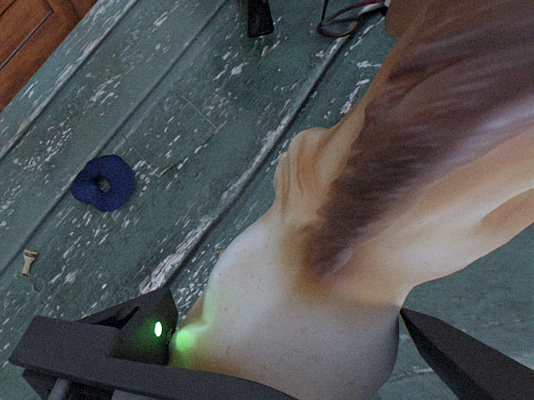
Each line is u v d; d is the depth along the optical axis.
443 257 0.075
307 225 0.081
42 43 1.962
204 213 0.481
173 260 0.470
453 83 0.054
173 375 0.068
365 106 0.066
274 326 0.090
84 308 0.497
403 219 0.068
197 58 0.616
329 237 0.075
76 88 0.733
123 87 0.669
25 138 0.735
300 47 0.526
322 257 0.079
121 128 0.623
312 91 0.484
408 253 0.074
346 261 0.077
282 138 0.476
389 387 0.332
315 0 0.552
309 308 0.086
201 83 0.587
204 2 0.674
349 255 0.076
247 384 0.061
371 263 0.076
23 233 0.616
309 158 0.092
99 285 0.503
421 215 0.067
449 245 0.073
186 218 0.489
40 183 0.653
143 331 0.099
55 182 0.637
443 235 0.071
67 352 0.084
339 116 0.448
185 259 0.463
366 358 0.087
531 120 0.054
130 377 0.071
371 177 0.063
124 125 0.623
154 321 0.107
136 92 0.647
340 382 0.087
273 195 0.447
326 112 0.459
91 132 0.653
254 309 0.095
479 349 0.084
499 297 0.339
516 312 0.336
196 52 0.624
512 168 0.060
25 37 1.882
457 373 0.084
